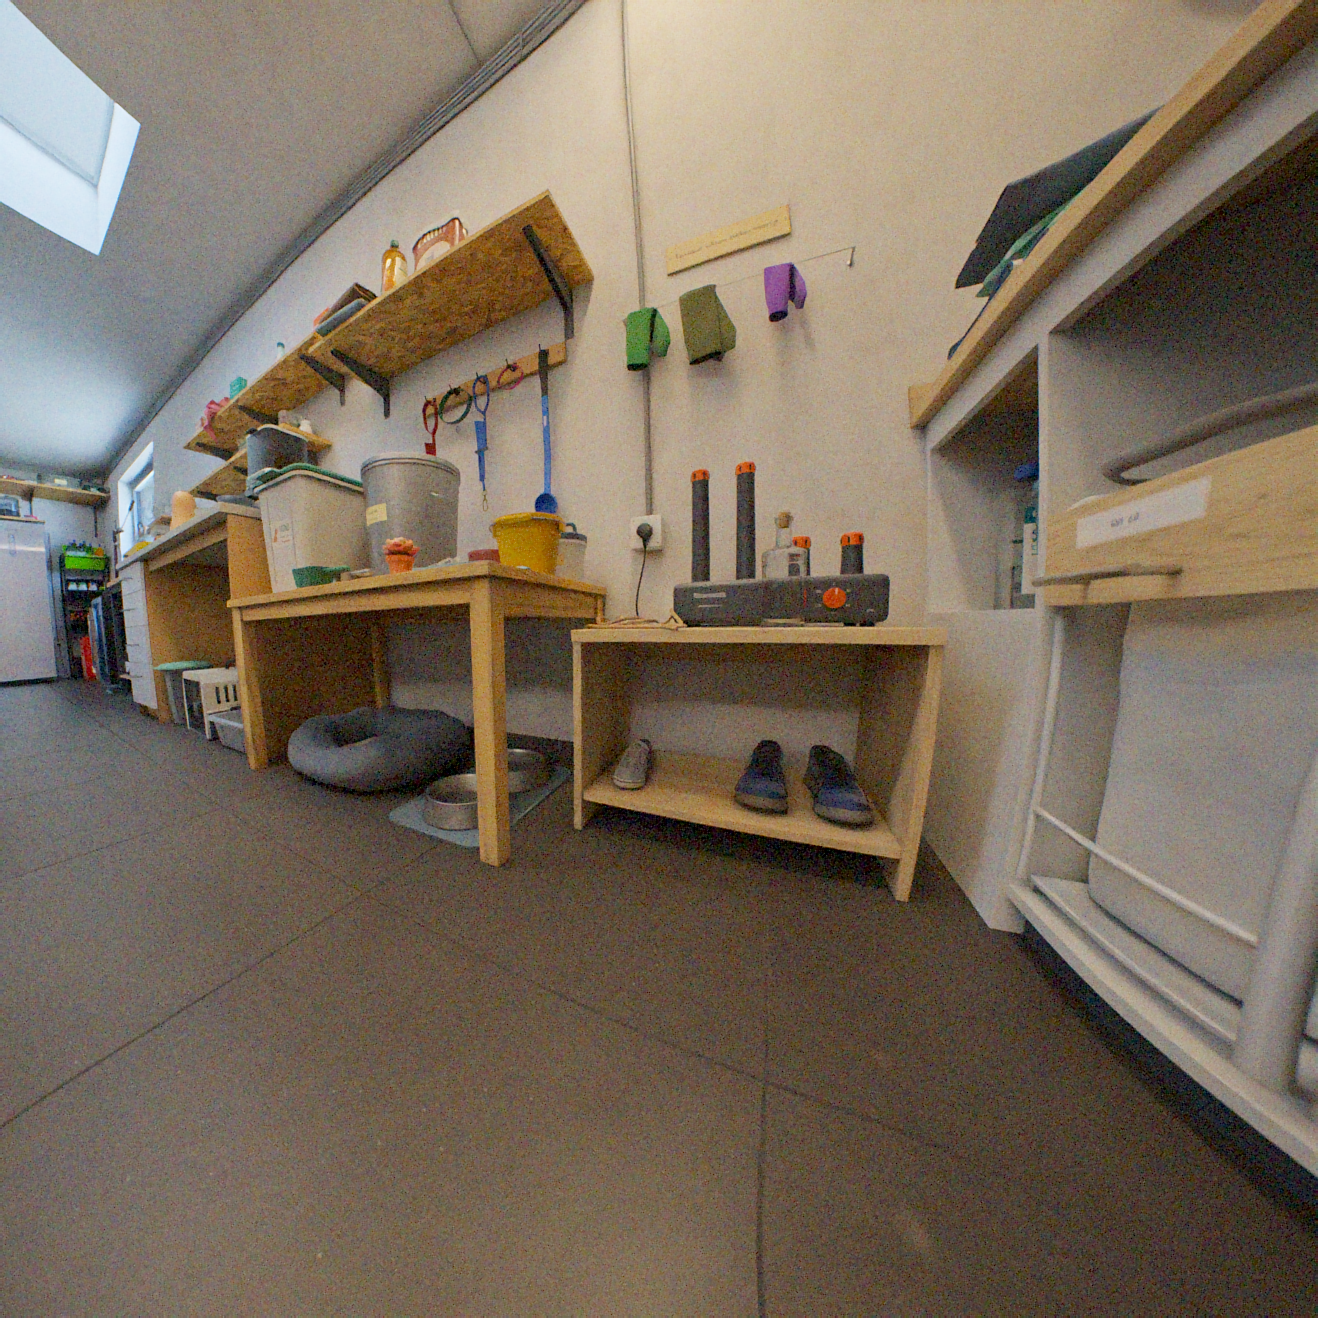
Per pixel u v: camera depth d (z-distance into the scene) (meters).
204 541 1.367
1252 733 0.246
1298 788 0.233
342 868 0.704
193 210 1.531
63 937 0.484
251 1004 0.417
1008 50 0.581
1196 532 0.245
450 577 0.674
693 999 0.425
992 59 0.590
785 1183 0.246
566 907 0.598
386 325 1.211
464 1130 0.301
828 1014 0.384
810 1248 0.211
